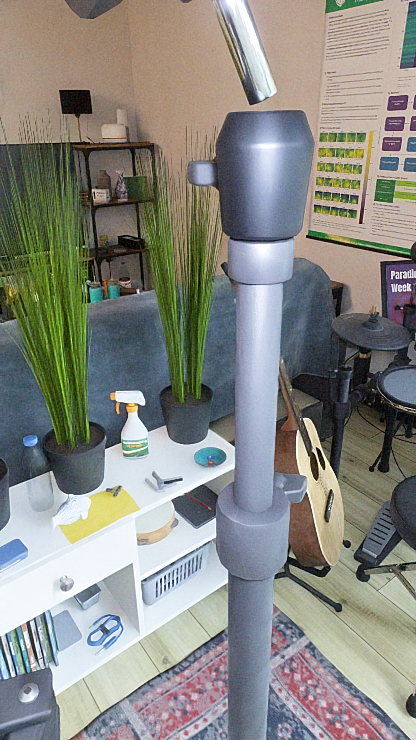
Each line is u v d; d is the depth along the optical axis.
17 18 3.488
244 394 0.215
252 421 0.219
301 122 0.168
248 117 0.165
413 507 1.429
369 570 1.795
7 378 1.501
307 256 3.111
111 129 3.782
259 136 0.164
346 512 2.157
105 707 1.465
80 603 1.579
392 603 1.755
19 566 1.187
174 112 3.777
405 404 1.680
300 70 2.792
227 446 1.604
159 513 1.598
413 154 2.406
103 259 4.069
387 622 1.691
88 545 1.256
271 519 0.236
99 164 4.153
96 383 1.679
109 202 4.001
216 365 1.971
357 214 2.738
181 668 1.554
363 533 2.048
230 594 0.270
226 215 0.183
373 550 1.922
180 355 1.496
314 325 2.282
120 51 3.959
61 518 1.274
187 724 1.414
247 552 0.240
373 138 2.547
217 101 3.378
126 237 4.414
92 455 1.353
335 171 2.777
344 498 2.236
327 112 2.719
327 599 1.730
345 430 2.723
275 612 1.721
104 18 3.813
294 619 1.704
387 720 1.417
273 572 0.249
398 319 2.186
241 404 0.218
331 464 1.943
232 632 0.280
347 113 2.626
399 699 1.473
